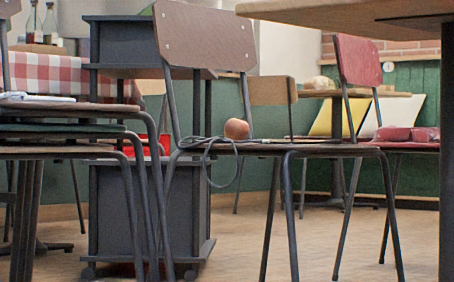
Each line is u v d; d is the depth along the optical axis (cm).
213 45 256.6
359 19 207.5
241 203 631.4
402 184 611.4
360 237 438.9
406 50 663.3
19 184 225.1
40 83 339.1
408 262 352.5
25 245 226.1
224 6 633.2
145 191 201.2
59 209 508.0
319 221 520.2
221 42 259.2
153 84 418.6
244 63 264.3
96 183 303.7
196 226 301.4
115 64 300.3
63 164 511.5
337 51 312.5
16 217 226.3
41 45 346.8
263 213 570.9
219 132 614.6
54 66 344.3
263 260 269.3
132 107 192.0
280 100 540.7
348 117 311.6
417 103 645.9
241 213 569.5
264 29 651.4
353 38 328.8
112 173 305.7
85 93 356.3
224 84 618.1
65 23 525.2
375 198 629.1
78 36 526.7
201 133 600.6
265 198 652.2
